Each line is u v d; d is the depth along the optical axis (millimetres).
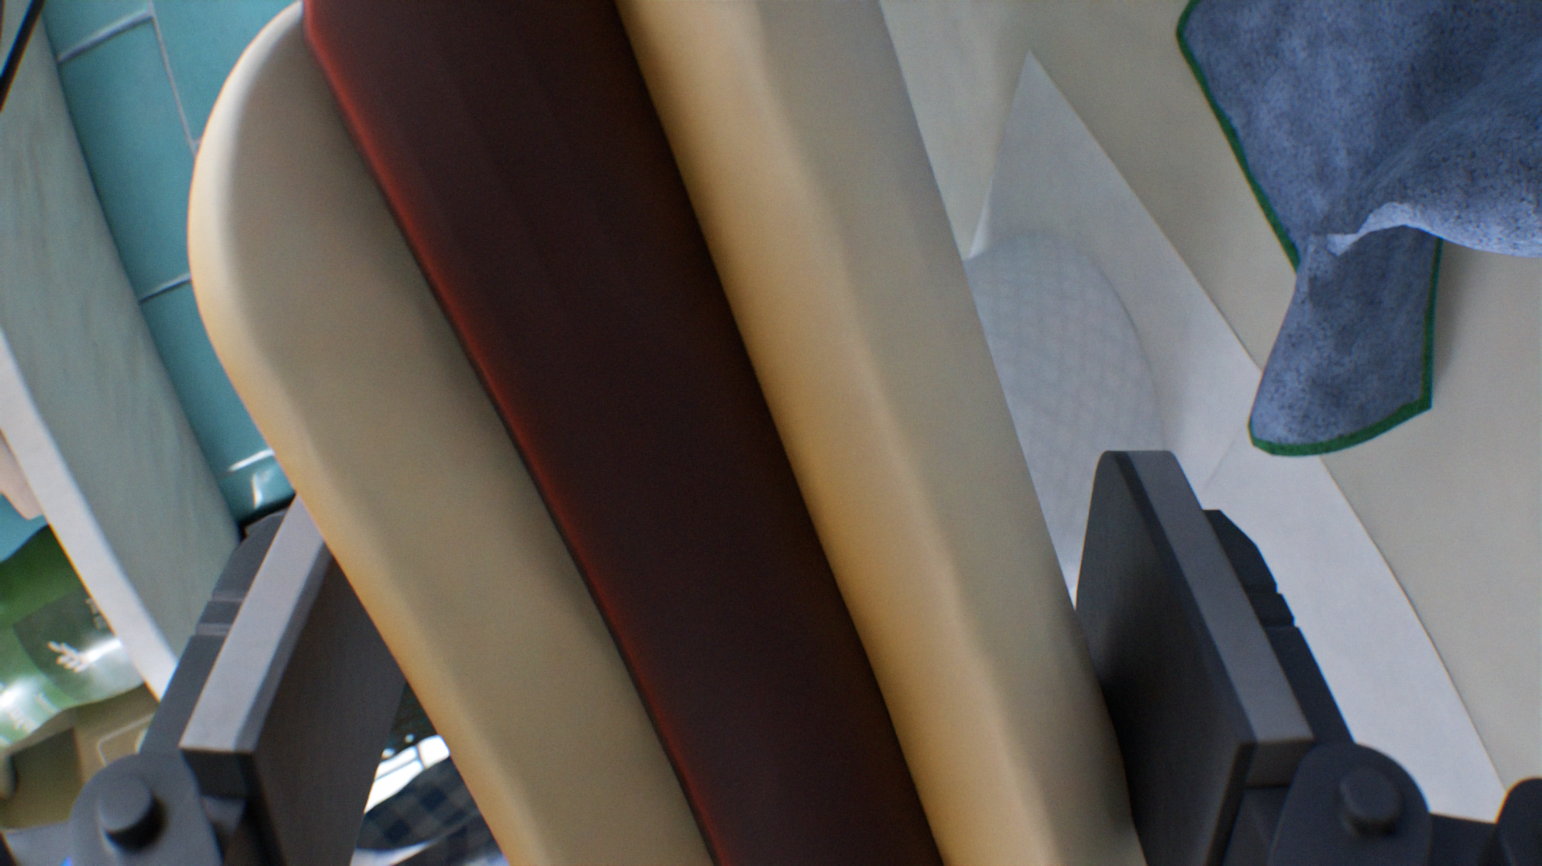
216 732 80
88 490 412
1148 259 398
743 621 92
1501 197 202
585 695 97
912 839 101
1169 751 94
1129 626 105
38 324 386
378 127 75
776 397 91
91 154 540
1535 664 272
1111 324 413
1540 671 270
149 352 611
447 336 88
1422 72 265
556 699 94
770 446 92
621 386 83
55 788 649
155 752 77
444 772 1097
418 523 85
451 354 88
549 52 74
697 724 95
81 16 488
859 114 79
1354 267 259
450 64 72
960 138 494
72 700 566
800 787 96
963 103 484
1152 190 387
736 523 89
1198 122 357
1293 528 364
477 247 78
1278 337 277
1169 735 94
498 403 87
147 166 566
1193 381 393
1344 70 291
